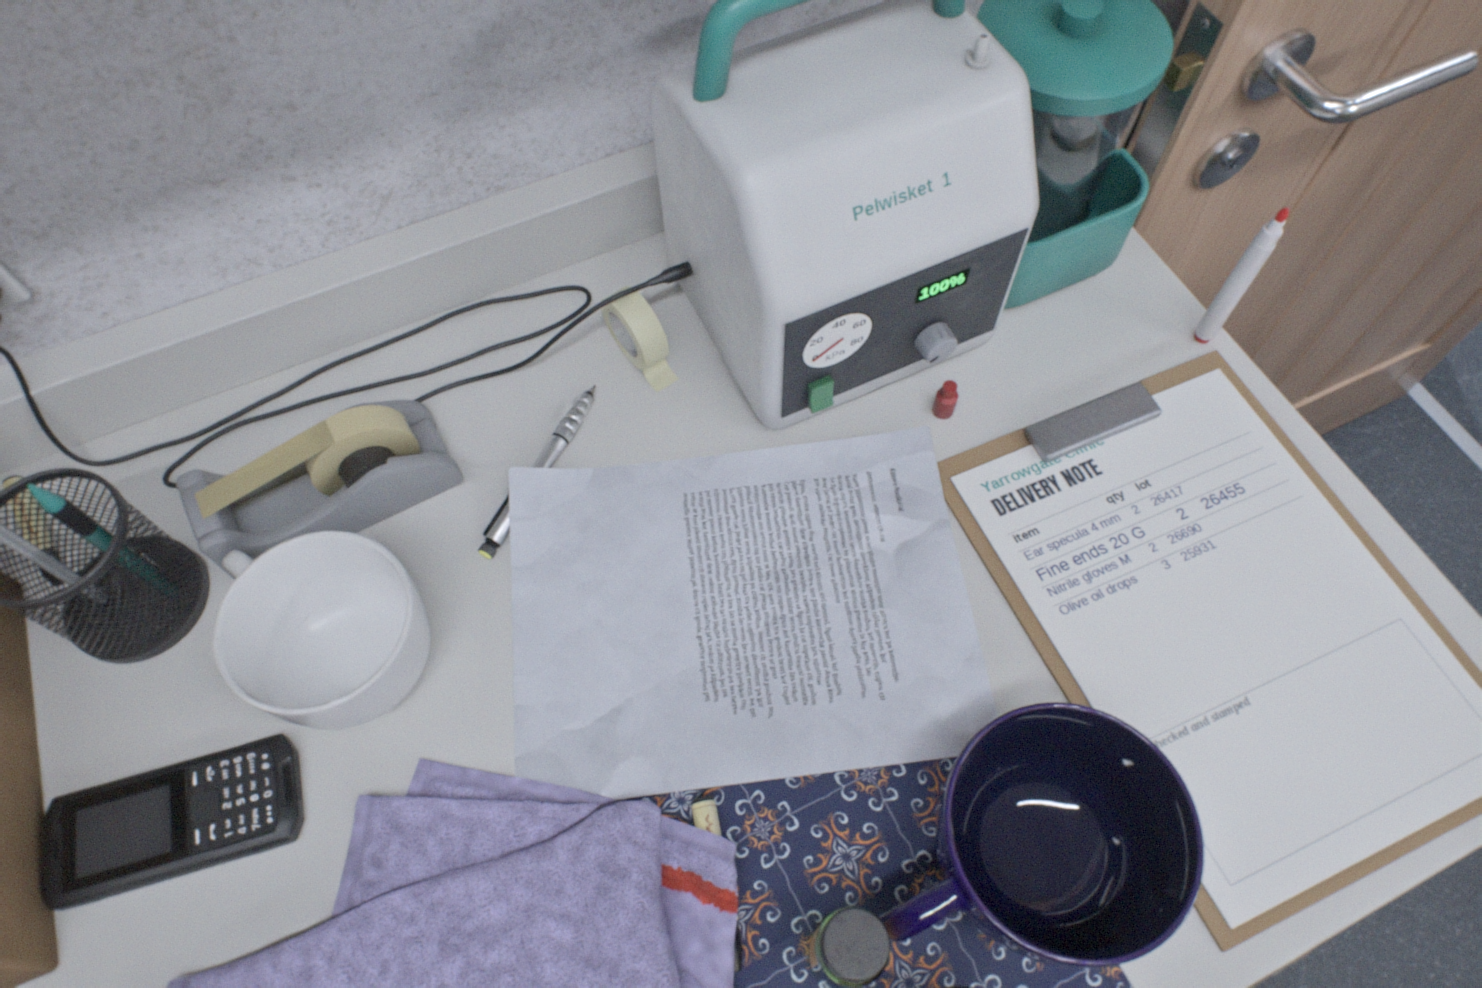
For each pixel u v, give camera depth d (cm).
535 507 64.1
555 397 68.8
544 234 70.5
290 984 49.9
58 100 51.9
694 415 68.1
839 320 57.7
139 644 60.4
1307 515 63.6
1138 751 49.6
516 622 61.1
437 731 58.1
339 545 57.1
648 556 63.1
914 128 52.8
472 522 64.4
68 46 50.0
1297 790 55.6
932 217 55.5
